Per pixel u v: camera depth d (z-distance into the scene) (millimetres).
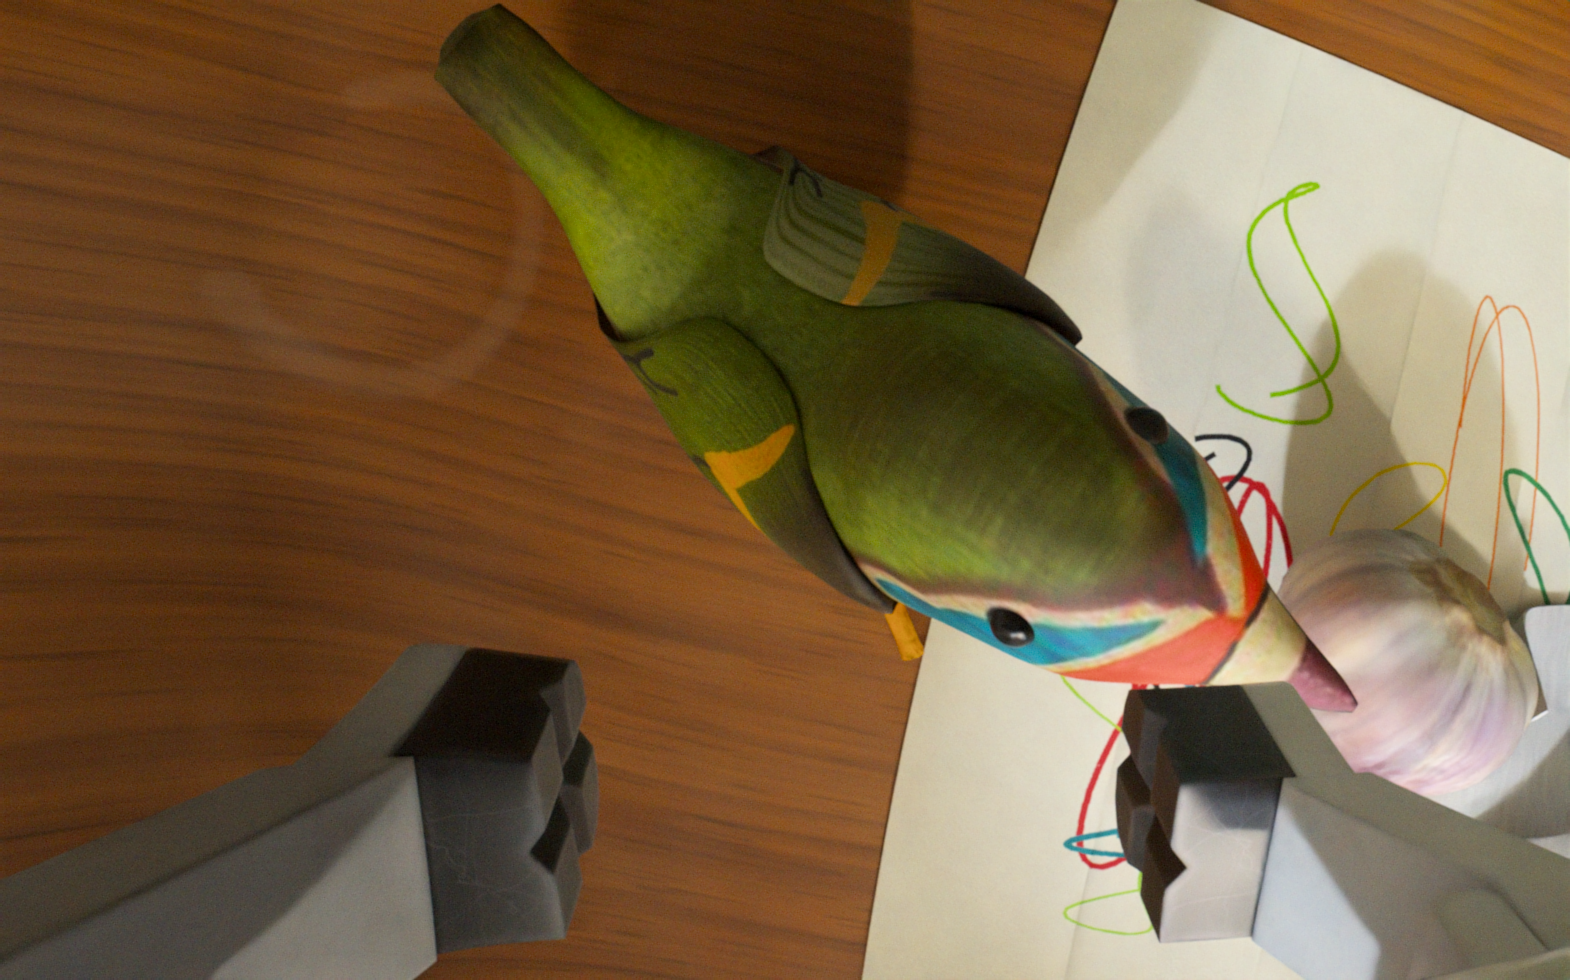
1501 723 200
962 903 199
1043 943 205
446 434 167
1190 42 238
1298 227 244
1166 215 232
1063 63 227
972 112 218
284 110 159
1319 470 240
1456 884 74
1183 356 231
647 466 185
